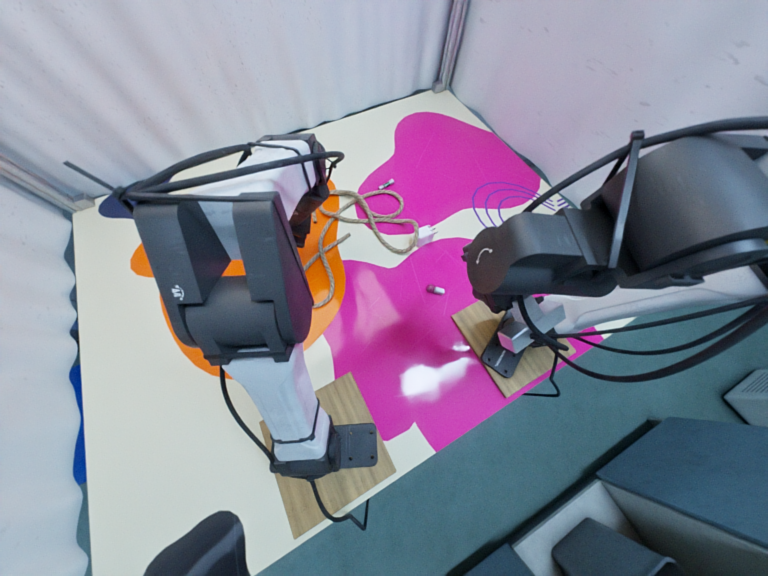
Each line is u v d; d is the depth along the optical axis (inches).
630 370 51.46
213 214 6.96
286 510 16.19
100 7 17.85
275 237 6.22
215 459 17.55
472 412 18.93
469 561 39.48
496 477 43.91
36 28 17.23
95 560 15.39
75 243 24.51
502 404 19.17
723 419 48.01
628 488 35.66
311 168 12.17
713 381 50.78
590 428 47.14
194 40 21.18
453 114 33.21
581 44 20.77
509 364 19.65
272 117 28.79
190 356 20.33
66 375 19.50
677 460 35.35
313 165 12.61
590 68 21.19
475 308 21.90
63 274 22.14
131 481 16.99
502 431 46.77
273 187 8.00
